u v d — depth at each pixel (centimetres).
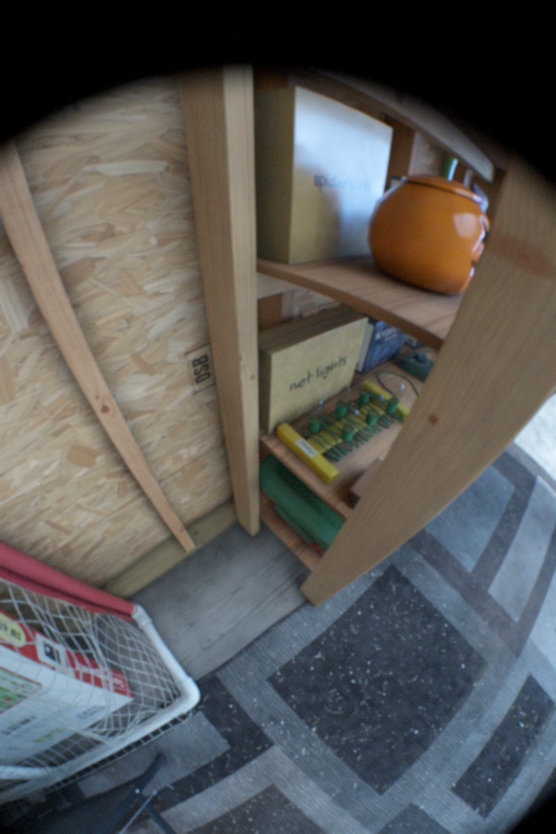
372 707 72.9
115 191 23.5
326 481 54.7
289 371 50.8
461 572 95.8
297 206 23.2
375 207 22.9
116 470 63.9
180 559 101.6
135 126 16.7
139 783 45.6
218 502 109.5
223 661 84.1
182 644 87.0
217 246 28.6
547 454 129.7
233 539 107.6
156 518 89.1
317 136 16.1
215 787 59.8
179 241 35.4
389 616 89.5
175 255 37.1
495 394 15.8
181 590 97.2
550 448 132.7
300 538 91.5
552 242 6.7
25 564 39.3
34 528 56.4
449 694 71.6
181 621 91.3
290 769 63.3
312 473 56.9
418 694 73.4
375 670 79.8
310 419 56.5
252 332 39.5
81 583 57.1
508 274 10.1
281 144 16.9
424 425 23.0
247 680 80.2
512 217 7.5
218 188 21.3
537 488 115.7
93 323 37.4
